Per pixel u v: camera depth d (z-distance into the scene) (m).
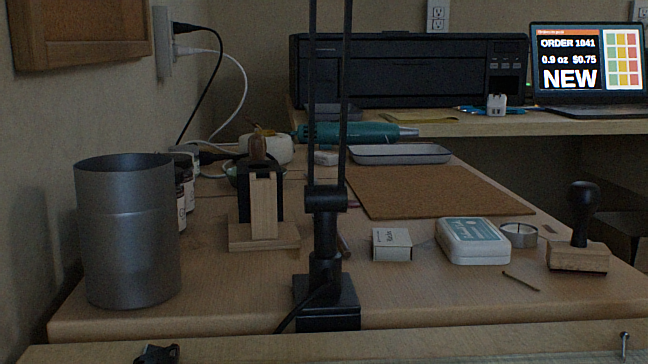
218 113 1.940
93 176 0.425
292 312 0.414
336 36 1.440
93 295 0.454
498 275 0.519
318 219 0.444
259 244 0.578
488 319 0.464
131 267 0.442
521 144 2.057
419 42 1.461
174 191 0.466
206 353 0.391
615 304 0.471
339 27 1.907
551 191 2.109
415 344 0.402
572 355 0.381
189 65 1.401
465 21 1.938
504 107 1.344
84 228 0.443
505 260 0.541
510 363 0.372
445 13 1.901
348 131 1.094
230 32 1.882
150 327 0.441
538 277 0.514
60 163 0.529
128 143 0.783
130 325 0.439
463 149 2.043
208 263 0.548
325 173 0.917
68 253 0.544
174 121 1.163
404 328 0.460
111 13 0.668
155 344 0.402
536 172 2.086
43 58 0.448
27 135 0.459
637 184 1.674
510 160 2.067
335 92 1.473
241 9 1.868
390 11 1.909
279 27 1.891
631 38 1.540
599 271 0.512
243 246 0.576
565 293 0.482
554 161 2.082
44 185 0.491
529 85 1.828
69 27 0.526
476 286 0.496
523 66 1.499
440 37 1.463
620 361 0.374
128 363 0.379
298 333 0.418
